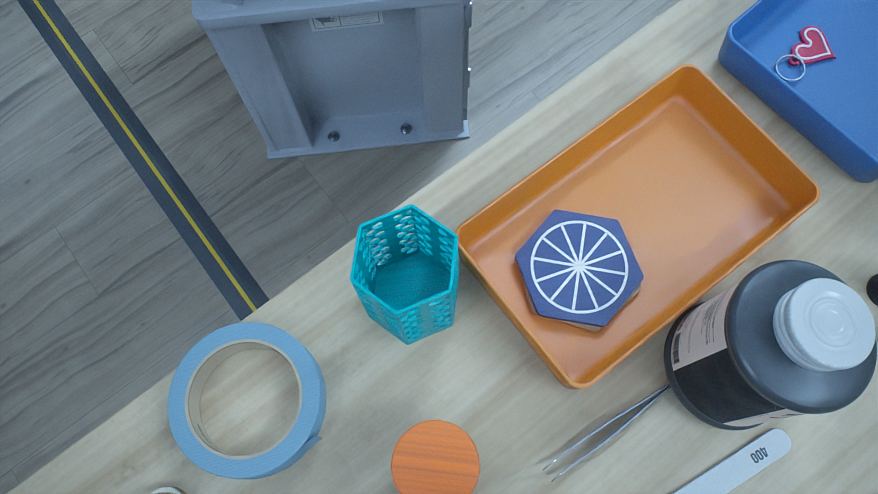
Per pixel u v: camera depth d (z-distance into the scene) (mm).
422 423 457
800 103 541
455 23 1210
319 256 1501
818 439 496
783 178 537
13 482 1373
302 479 499
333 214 1530
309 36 1306
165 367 1436
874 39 594
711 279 522
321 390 498
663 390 505
